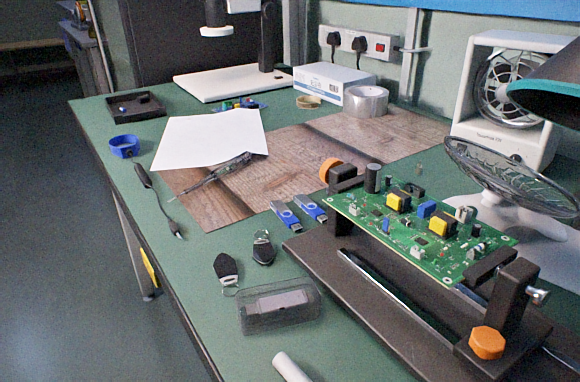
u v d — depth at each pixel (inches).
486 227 14.54
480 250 13.35
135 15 44.36
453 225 13.82
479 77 26.59
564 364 12.66
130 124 35.50
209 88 41.88
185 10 47.15
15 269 63.17
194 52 49.80
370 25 42.90
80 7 76.23
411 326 14.44
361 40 39.33
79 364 47.77
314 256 17.99
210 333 15.26
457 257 13.13
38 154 101.89
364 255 17.95
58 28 162.59
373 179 16.41
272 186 24.96
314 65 43.36
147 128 34.52
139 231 21.22
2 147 106.53
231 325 15.57
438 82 37.79
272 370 13.81
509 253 12.94
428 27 36.95
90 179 89.16
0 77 157.97
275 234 20.66
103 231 71.57
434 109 39.08
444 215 14.13
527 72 23.81
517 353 12.47
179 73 49.81
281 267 18.43
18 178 90.54
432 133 31.69
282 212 21.69
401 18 39.22
